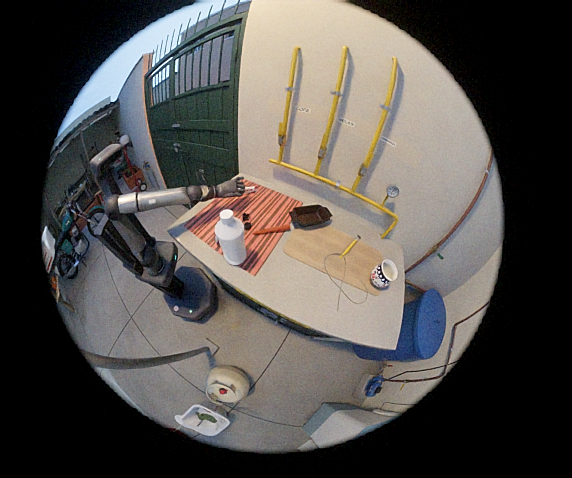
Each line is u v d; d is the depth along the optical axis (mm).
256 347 989
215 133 859
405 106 248
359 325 366
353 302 427
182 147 1122
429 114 187
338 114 441
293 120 556
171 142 1158
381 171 494
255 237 594
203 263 494
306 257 550
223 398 397
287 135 623
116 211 290
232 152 896
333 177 650
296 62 338
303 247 581
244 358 896
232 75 497
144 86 684
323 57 275
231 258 459
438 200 358
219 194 587
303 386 694
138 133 1406
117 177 2720
